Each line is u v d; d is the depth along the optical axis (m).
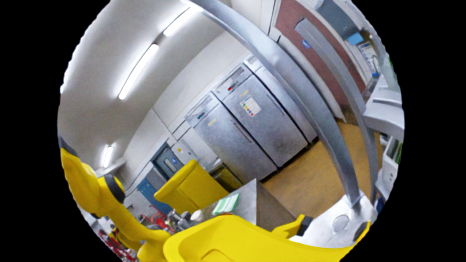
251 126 2.282
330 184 1.211
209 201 1.855
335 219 0.273
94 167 2.413
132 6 0.695
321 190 1.263
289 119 2.162
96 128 1.794
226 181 2.543
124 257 0.476
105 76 1.277
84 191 0.087
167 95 3.357
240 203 0.846
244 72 2.139
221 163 2.485
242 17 0.242
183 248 0.050
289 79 0.256
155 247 0.291
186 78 3.199
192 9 1.465
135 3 0.685
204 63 3.067
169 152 3.773
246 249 0.058
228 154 2.432
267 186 2.316
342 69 0.209
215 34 2.729
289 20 1.230
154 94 3.075
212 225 0.081
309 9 0.764
